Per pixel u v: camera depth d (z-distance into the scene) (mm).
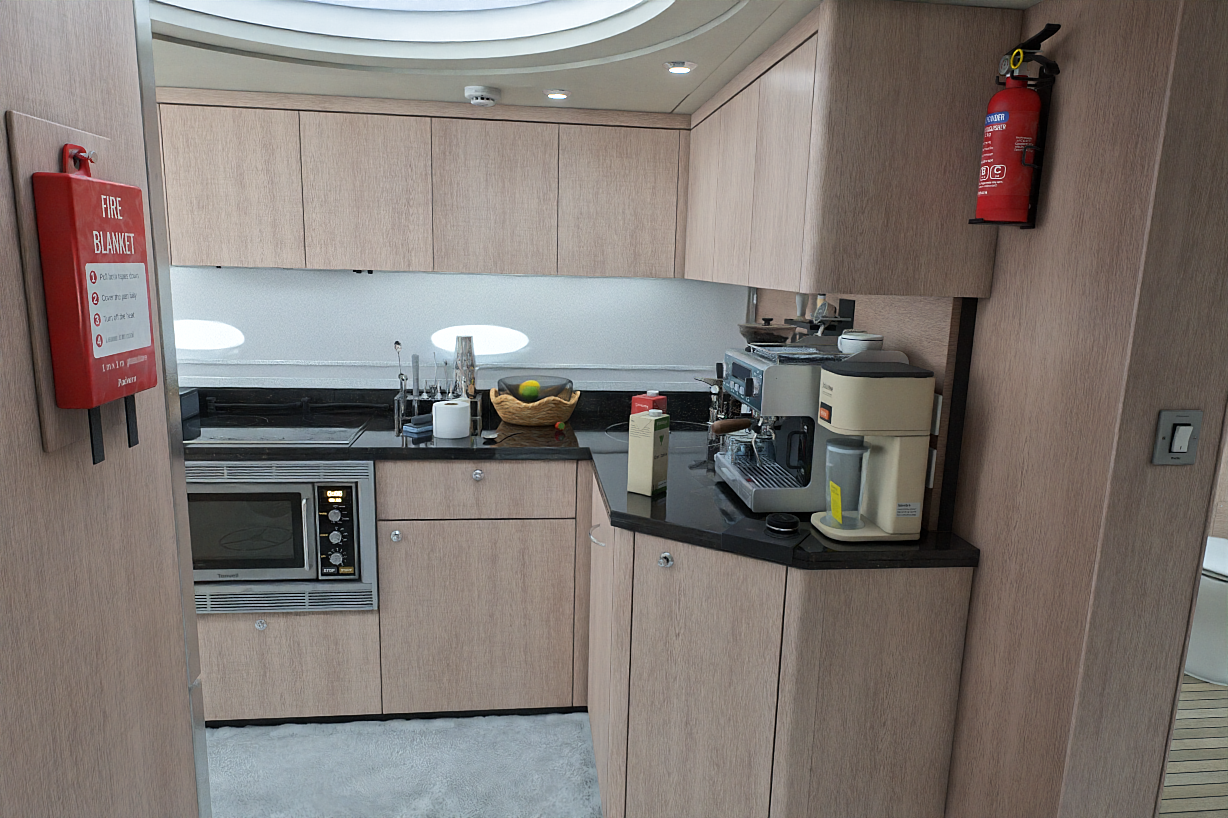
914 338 1746
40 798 919
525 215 2554
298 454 2248
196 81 2277
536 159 2525
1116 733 1323
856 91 1442
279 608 2336
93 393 934
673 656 1741
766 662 1625
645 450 1854
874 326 1945
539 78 2114
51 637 938
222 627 2332
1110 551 1248
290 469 2259
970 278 1535
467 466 2326
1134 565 1265
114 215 979
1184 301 1187
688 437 2518
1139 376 1195
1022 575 1444
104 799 1060
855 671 1612
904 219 1498
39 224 888
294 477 2260
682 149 2572
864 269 1507
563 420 2662
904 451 1559
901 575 1582
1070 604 1317
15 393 869
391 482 2309
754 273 1845
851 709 1627
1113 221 1226
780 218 1660
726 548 1616
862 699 1626
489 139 2496
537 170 2531
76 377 923
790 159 1599
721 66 1930
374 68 2089
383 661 2411
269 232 2473
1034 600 1410
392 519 2350
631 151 2554
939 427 1641
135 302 1033
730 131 2067
